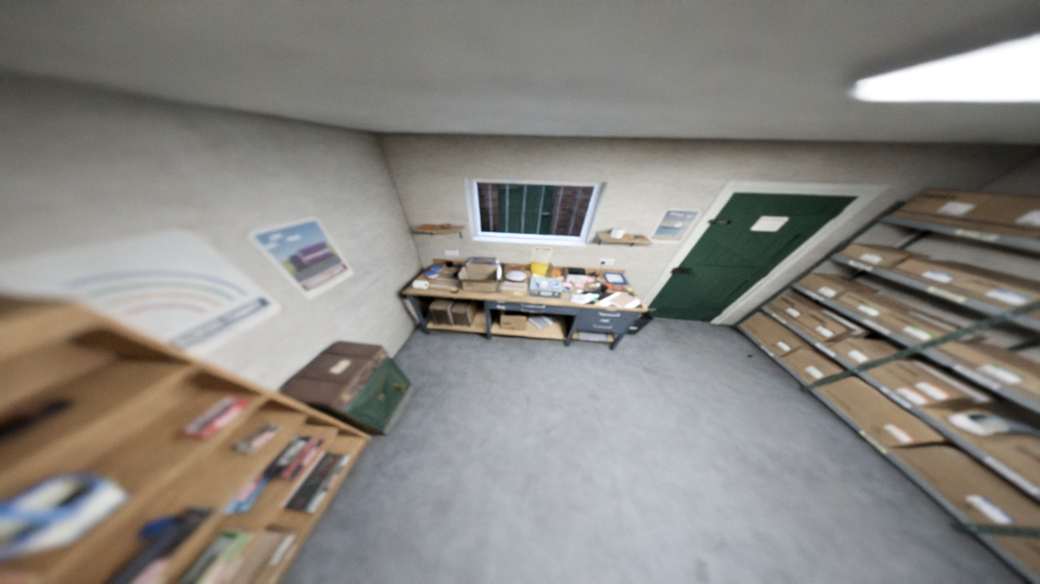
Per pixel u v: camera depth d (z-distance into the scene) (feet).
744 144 5.034
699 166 5.431
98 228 2.205
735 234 6.652
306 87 1.957
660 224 6.595
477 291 6.810
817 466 5.074
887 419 5.185
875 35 0.979
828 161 5.104
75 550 1.809
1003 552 3.805
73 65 1.579
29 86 1.842
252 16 0.958
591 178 5.875
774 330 7.775
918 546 4.031
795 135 4.165
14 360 1.900
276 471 3.552
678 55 1.206
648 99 2.055
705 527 4.181
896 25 0.907
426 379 6.831
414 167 6.129
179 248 2.722
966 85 1.195
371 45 1.183
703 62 1.281
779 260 7.062
